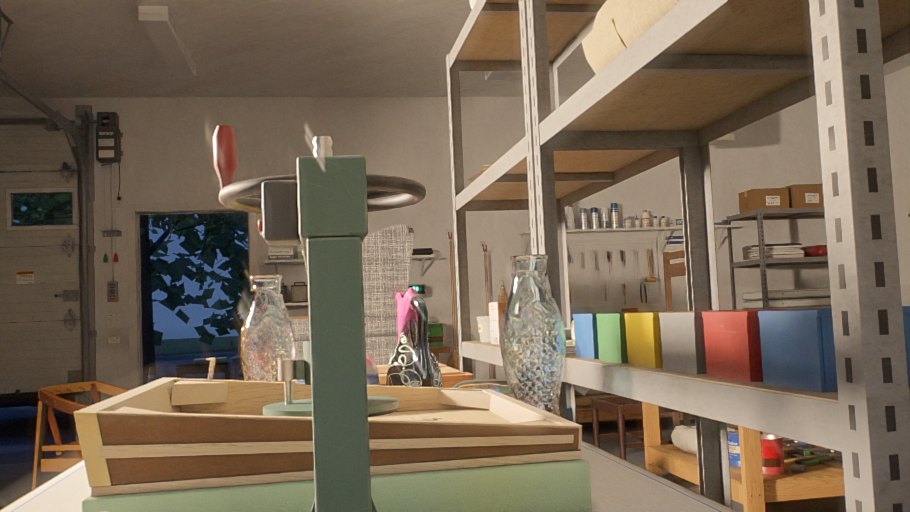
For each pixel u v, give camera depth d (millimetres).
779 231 8272
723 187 8210
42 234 7097
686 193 1717
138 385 7212
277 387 1235
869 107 703
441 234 7728
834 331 723
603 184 2302
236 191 964
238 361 13146
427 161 7755
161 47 5800
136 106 7373
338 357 628
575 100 1411
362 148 7667
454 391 1256
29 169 7086
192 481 788
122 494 778
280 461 801
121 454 776
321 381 625
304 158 635
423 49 6398
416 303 1576
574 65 7001
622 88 1369
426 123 7779
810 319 808
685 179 1719
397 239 4384
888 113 7753
